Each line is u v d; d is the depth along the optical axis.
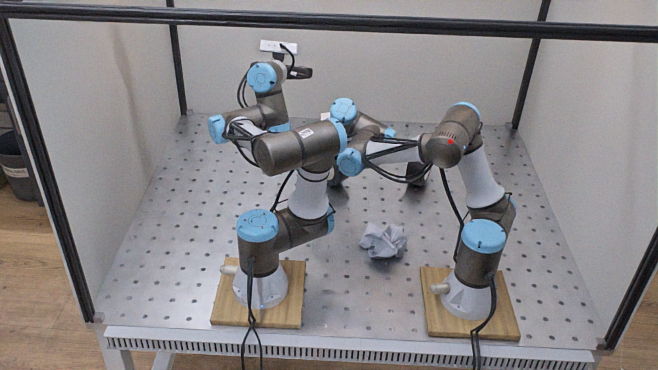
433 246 1.525
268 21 0.877
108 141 1.390
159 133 1.795
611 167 1.319
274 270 1.300
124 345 1.294
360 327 1.307
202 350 1.291
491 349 1.270
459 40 1.849
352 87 1.963
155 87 1.735
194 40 1.891
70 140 1.188
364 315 1.335
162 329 1.294
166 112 1.860
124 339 1.286
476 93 1.954
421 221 1.605
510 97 1.957
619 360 2.119
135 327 1.297
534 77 1.857
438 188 1.728
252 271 1.234
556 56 1.679
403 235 1.481
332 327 1.305
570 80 1.572
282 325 1.293
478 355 1.234
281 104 1.309
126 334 1.281
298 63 1.921
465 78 1.924
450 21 0.864
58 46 1.119
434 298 1.358
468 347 1.273
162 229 1.556
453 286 1.307
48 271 2.414
